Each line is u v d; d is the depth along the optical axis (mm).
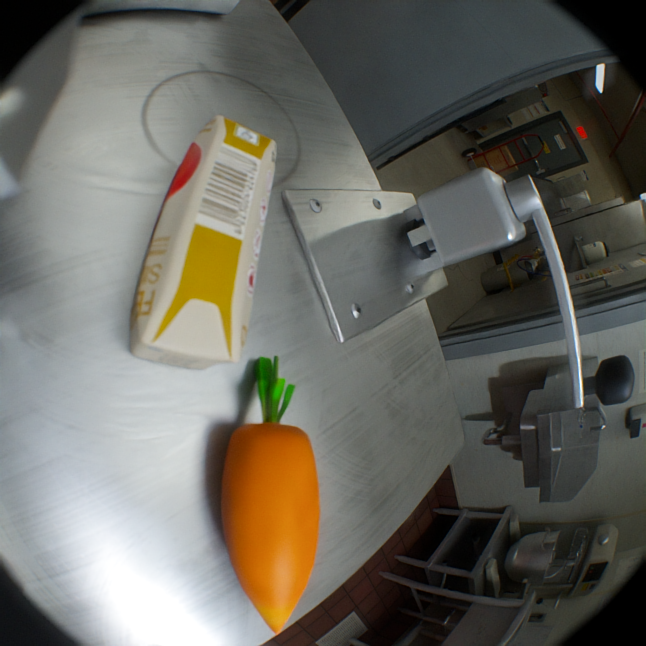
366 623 1163
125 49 115
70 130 97
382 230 234
